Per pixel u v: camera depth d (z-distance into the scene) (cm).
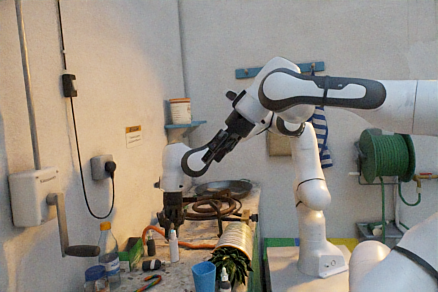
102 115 110.7
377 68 194.6
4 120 70.3
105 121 112.5
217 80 212.8
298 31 200.8
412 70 191.1
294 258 137.0
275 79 64.2
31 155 77.5
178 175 111.2
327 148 200.2
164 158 112.1
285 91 62.9
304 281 118.9
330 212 207.5
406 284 51.1
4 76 71.0
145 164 144.7
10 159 71.3
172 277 100.3
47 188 72.5
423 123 55.7
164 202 110.6
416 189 185.3
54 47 88.1
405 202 189.8
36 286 76.7
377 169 171.6
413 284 51.0
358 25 194.3
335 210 206.8
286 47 203.0
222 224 142.9
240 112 78.7
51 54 86.7
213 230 136.6
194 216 133.9
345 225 206.5
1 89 70.0
